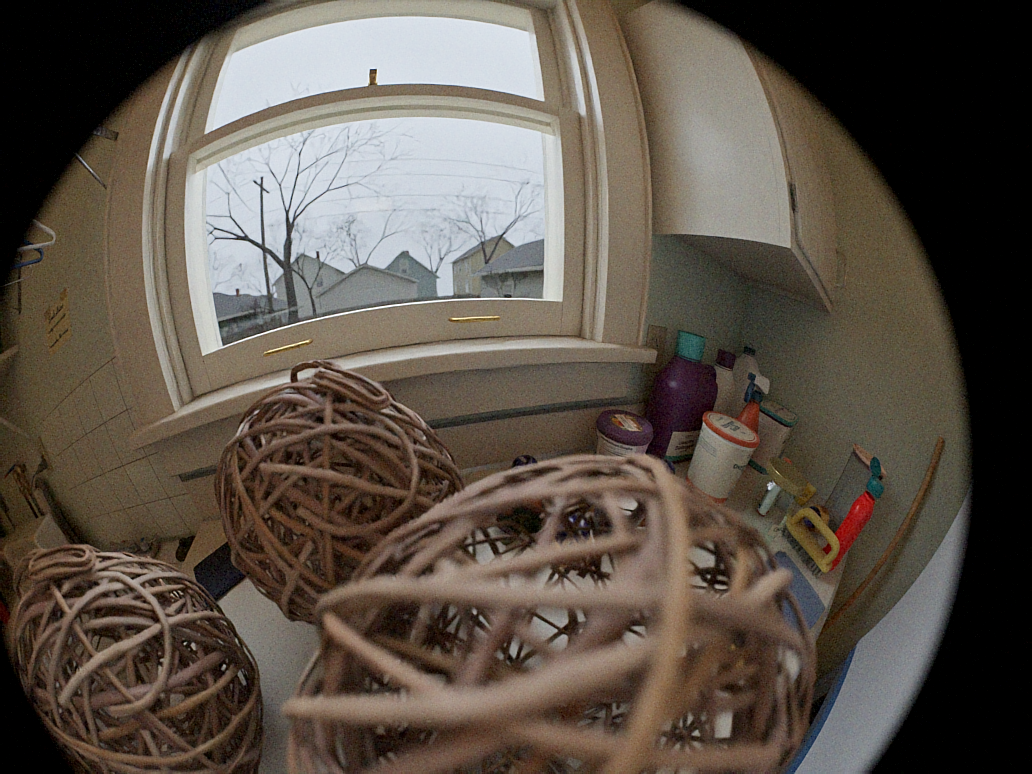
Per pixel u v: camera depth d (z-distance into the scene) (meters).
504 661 0.241
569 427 0.576
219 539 0.398
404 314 0.430
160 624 0.088
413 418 0.257
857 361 0.219
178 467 0.366
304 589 0.174
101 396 0.224
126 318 0.191
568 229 0.404
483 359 0.411
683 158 0.217
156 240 0.168
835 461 0.348
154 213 0.134
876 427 0.192
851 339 0.219
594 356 0.457
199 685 0.095
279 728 0.177
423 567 0.089
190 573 0.324
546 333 0.514
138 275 0.168
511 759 0.156
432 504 0.212
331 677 0.072
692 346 0.435
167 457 0.347
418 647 0.070
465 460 0.548
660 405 0.519
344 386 0.199
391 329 0.437
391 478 0.198
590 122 0.246
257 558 0.167
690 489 0.122
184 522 0.435
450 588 0.063
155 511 0.391
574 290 0.477
